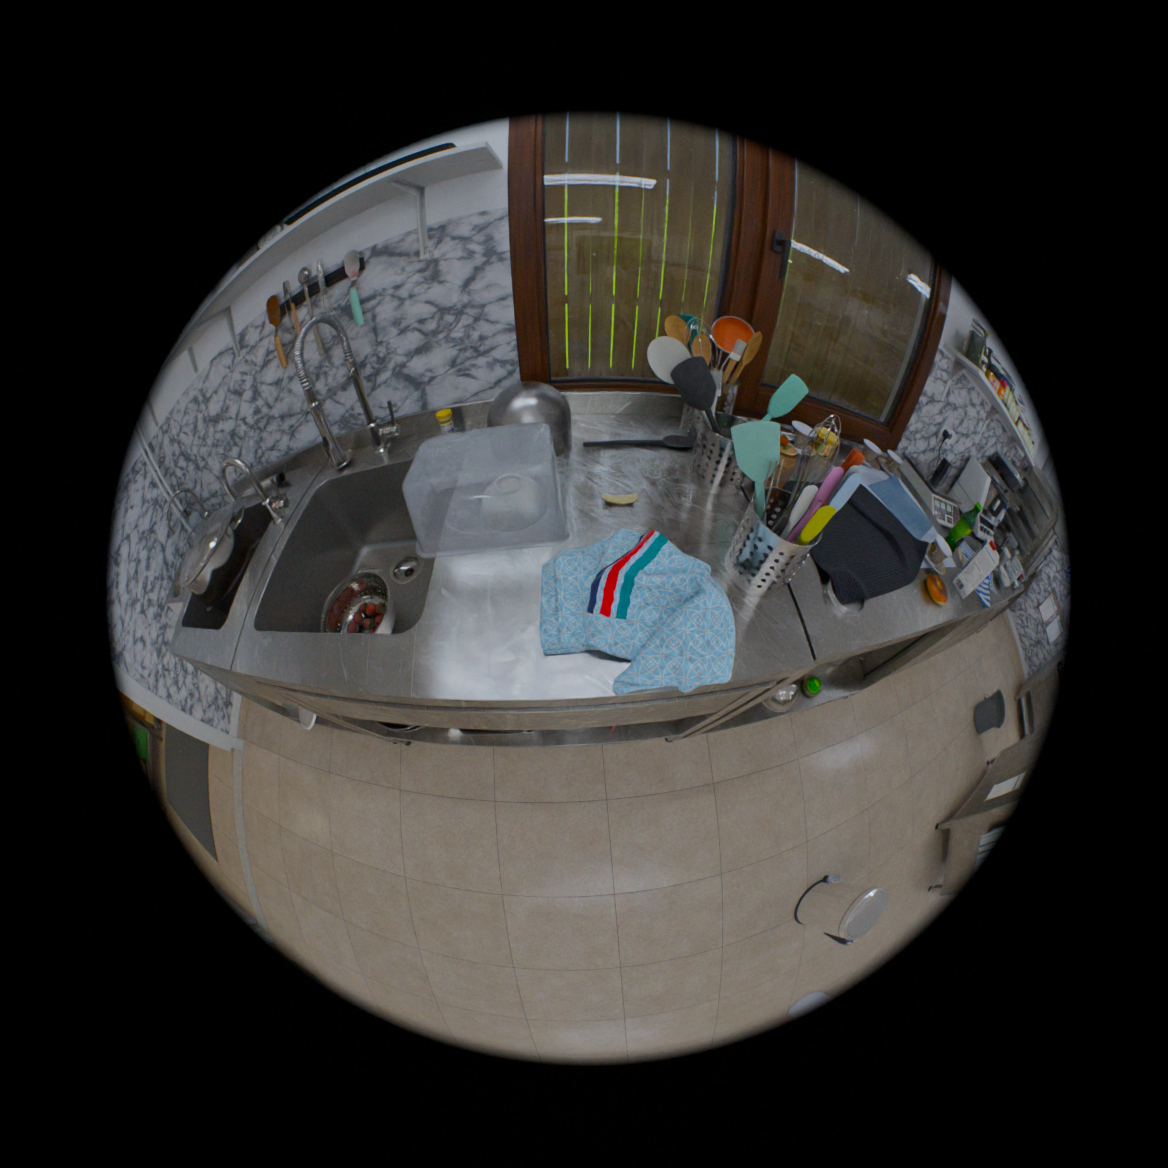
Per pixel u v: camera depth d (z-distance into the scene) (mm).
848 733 1128
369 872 766
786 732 1172
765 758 1118
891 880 566
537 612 478
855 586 489
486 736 1001
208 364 260
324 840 798
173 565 581
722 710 687
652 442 711
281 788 884
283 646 423
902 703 1162
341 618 736
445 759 1121
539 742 998
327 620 681
